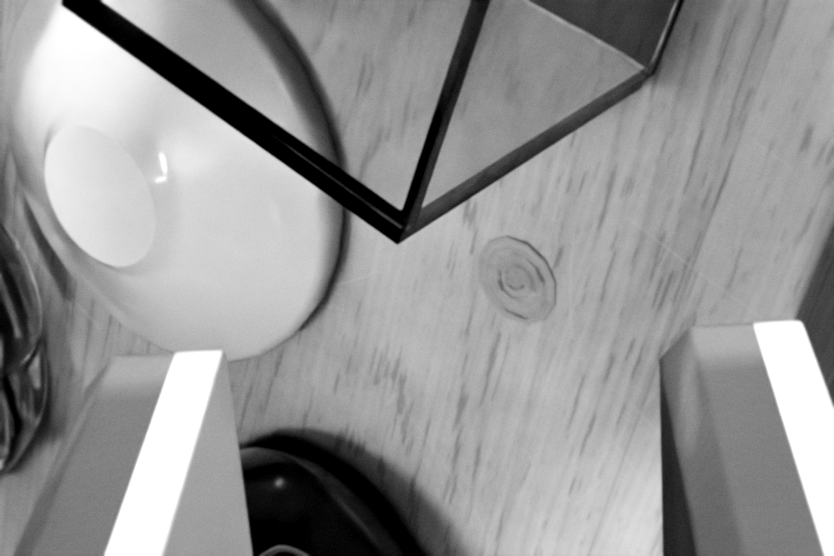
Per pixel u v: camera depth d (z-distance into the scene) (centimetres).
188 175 43.3
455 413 44.3
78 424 12.6
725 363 12.6
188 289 45.0
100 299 48.2
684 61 37.3
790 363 12.6
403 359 44.6
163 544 11.0
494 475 44.4
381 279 44.1
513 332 42.4
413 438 45.4
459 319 43.2
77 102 44.2
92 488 11.6
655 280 39.7
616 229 39.8
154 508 11.3
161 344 47.7
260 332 45.4
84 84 44.1
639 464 41.8
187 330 46.3
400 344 44.5
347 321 45.2
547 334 41.9
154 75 43.1
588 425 42.2
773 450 11.5
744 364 12.6
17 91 46.6
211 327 45.8
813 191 36.8
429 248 42.9
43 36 45.3
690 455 11.8
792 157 36.8
